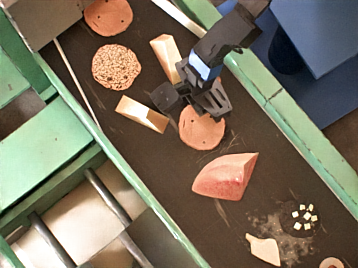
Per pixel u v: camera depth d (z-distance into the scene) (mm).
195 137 1583
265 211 1582
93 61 1622
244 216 1579
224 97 1462
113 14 1629
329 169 1534
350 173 1533
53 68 1628
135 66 1618
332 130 2491
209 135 1586
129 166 1600
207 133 1586
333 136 2487
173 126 1610
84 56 1633
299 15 1672
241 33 1337
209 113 1443
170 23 1648
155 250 1679
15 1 1203
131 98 1619
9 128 2484
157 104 1419
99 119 1610
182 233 1500
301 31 1665
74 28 1644
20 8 1235
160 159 1597
